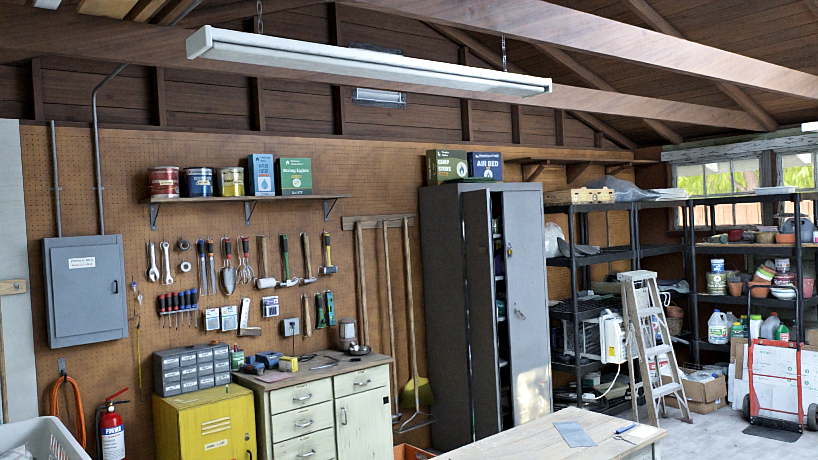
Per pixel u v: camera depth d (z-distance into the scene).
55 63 3.270
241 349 3.741
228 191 3.574
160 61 2.217
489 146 5.169
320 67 1.633
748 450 4.341
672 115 4.431
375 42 4.571
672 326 6.081
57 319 3.084
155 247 3.482
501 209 4.973
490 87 2.009
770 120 5.378
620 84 5.352
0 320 2.953
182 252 3.575
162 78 3.526
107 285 3.229
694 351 6.122
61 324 3.094
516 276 4.691
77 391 3.159
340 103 4.271
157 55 2.210
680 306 6.209
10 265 3.052
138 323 3.388
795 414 4.729
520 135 5.420
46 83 3.243
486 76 1.938
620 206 5.287
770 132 5.476
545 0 4.365
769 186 5.496
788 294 4.959
